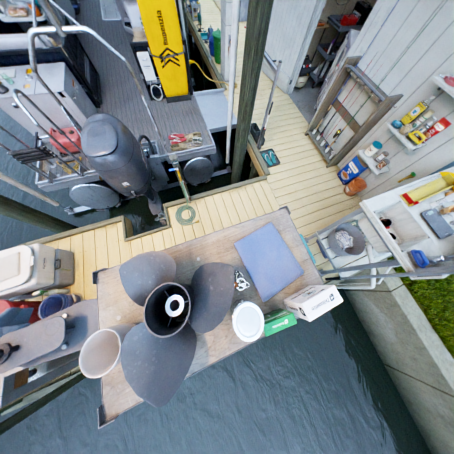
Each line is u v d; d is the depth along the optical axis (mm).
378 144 1793
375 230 1108
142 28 2334
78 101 1977
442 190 1188
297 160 2434
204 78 4010
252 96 1674
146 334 313
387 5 1512
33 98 1720
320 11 2128
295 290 460
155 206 2423
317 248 1932
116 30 3309
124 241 1715
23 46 1764
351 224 1708
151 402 284
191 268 455
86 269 1615
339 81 1969
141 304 385
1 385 613
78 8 3471
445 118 1349
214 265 410
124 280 369
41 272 1287
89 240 1721
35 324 616
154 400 287
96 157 1270
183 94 2628
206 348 390
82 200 2365
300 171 2359
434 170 1523
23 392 664
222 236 499
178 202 1937
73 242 1699
